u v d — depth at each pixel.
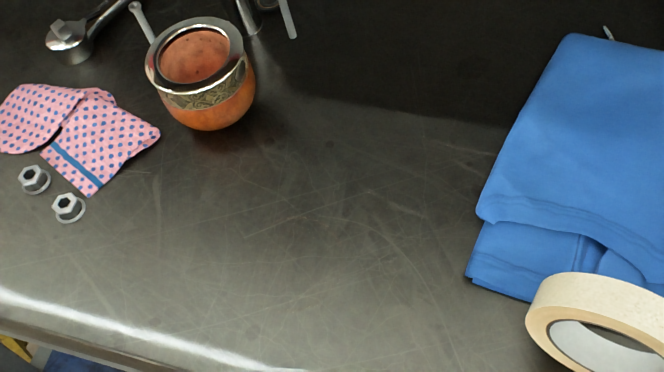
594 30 0.718
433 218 0.642
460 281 0.607
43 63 0.826
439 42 0.744
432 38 0.748
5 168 0.755
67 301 0.662
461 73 0.719
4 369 1.287
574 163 0.634
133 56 0.808
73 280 0.672
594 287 0.475
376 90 0.726
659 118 0.642
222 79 0.664
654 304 0.462
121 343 0.631
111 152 0.730
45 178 0.733
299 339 0.605
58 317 0.655
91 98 0.761
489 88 0.704
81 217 0.707
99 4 0.861
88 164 0.736
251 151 0.714
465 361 0.573
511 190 0.630
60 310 0.658
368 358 0.587
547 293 0.499
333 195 0.672
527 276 0.595
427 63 0.733
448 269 0.615
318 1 0.804
